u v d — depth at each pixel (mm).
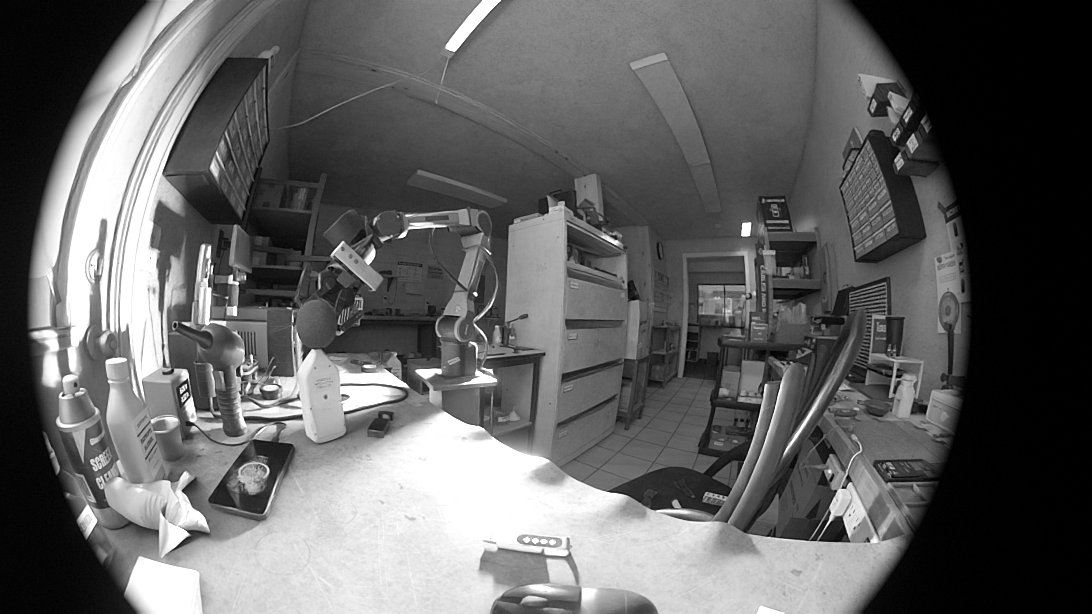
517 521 202
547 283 1500
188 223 357
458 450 349
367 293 3499
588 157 2018
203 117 190
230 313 421
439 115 1531
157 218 190
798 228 1337
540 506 226
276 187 1047
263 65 252
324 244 3026
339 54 739
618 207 2967
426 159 2183
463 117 1572
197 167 230
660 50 671
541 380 1508
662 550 128
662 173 1996
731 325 4206
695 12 321
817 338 635
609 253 2051
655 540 144
